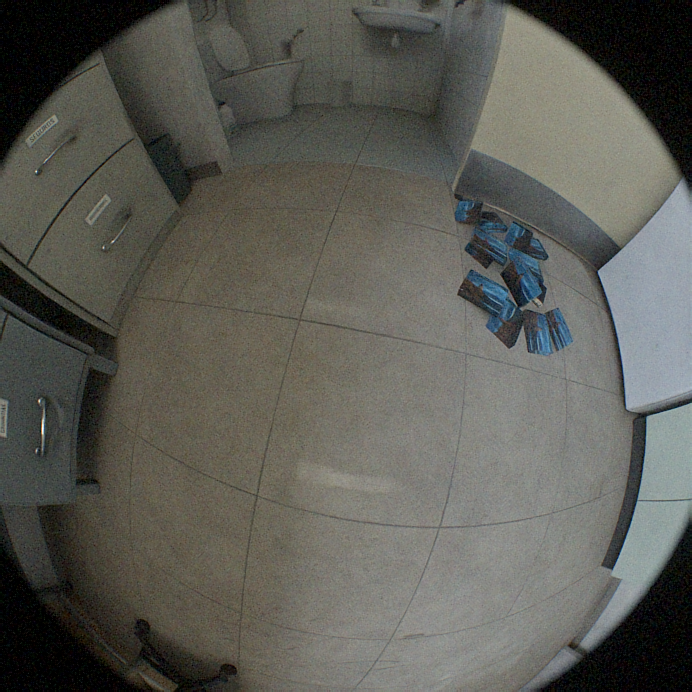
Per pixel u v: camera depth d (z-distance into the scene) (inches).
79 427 13.80
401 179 22.83
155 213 17.10
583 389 14.22
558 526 10.22
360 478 13.38
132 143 8.86
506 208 20.13
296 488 13.22
